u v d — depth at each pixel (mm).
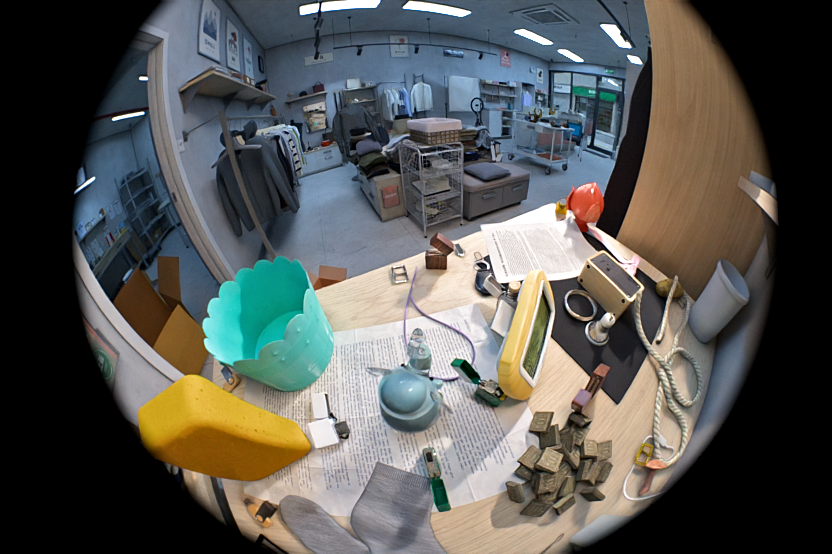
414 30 3473
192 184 800
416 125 1613
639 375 175
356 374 259
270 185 1281
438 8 2296
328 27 2500
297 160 2259
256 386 216
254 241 1719
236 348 222
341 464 145
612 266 310
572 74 4861
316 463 139
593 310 301
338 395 230
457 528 71
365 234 2038
